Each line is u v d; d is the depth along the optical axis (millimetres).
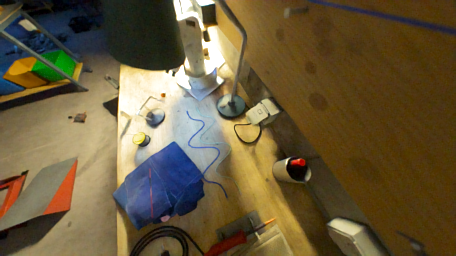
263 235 330
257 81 456
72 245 876
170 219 352
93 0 3504
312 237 328
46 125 1395
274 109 376
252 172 414
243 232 300
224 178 406
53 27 2689
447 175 119
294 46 239
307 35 208
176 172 412
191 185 380
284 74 291
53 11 3117
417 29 109
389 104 144
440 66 104
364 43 146
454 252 129
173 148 454
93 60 2009
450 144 112
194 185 386
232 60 604
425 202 140
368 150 180
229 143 465
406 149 142
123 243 325
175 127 500
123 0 139
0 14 961
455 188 117
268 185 394
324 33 183
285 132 402
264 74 365
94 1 3475
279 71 303
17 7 1092
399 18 116
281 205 366
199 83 548
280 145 458
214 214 358
